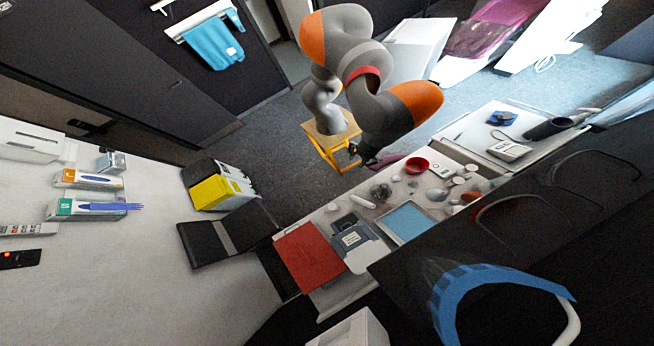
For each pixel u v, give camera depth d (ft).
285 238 2.612
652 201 1.080
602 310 0.720
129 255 2.905
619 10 6.705
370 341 1.032
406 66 5.394
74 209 2.648
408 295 1.220
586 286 0.839
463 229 1.318
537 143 2.746
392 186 2.926
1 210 2.244
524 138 2.827
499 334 0.858
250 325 3.518
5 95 9.233
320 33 1.397
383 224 2.675
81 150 3.741
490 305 1.039
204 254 3.618
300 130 7.878
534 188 1.329
